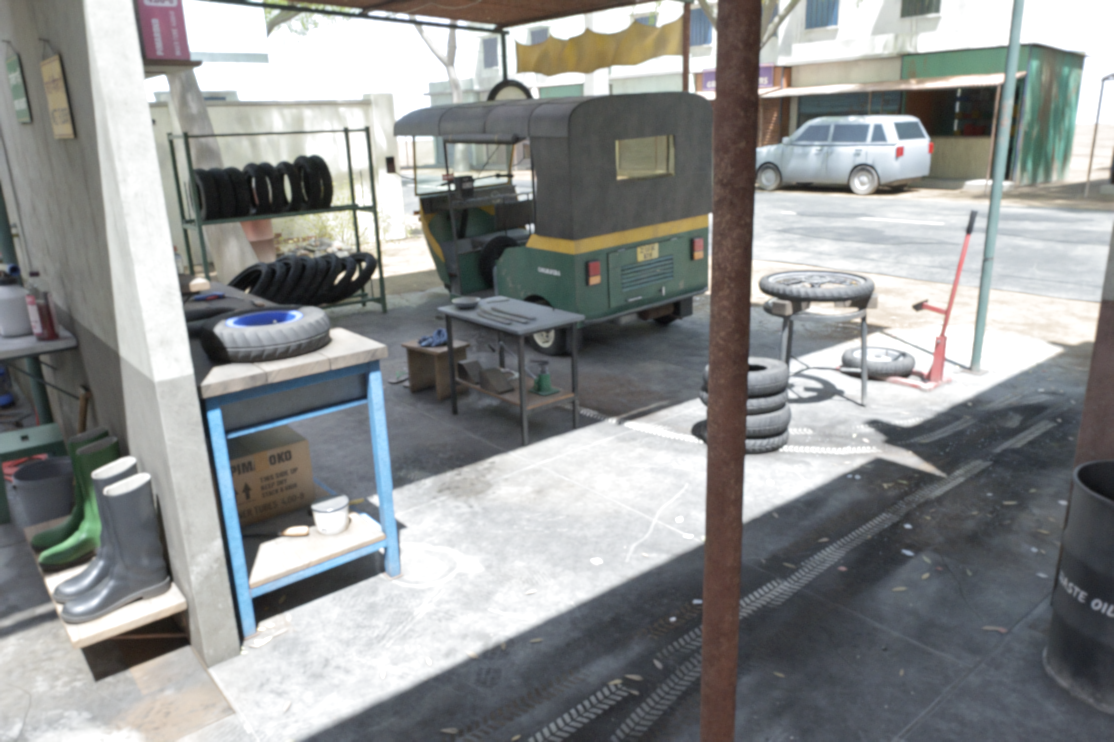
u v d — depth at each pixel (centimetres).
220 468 240.1
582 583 281.2
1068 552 217.5
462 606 270.1
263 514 294.4
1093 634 211.7
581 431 419.1
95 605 234.8
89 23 191.5
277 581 259.8
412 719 219.2
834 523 316.5
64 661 248.1
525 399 396.1
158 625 264.9
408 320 671.9
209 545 235.4
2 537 327.0
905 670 231.9
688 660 239.4
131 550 238.5
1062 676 222.9
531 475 368.8
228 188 598.5
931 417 422.1
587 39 701.2
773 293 418.7
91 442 274.8
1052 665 227.3
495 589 279.3
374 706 224.6
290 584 286.5
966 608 259.7
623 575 285.3
